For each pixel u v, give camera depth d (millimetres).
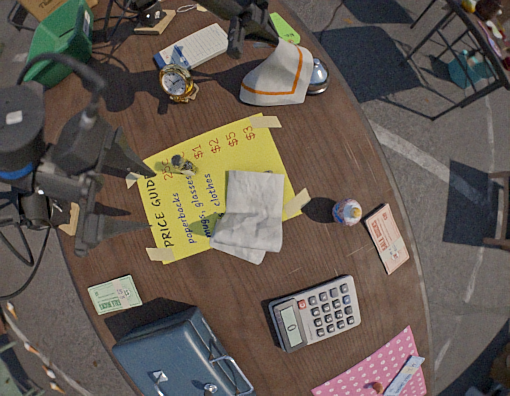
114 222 210
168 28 408
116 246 376
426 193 1137
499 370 871
